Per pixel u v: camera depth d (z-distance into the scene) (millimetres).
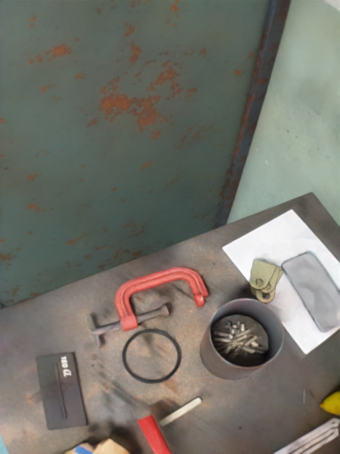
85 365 558
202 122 827
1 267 938
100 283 633
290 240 698
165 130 797
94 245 1060
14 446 477
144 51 602
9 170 686
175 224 1170
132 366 563
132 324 575
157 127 778
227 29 630
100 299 618
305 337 600
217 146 927
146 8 529
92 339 581
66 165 750
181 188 1016
